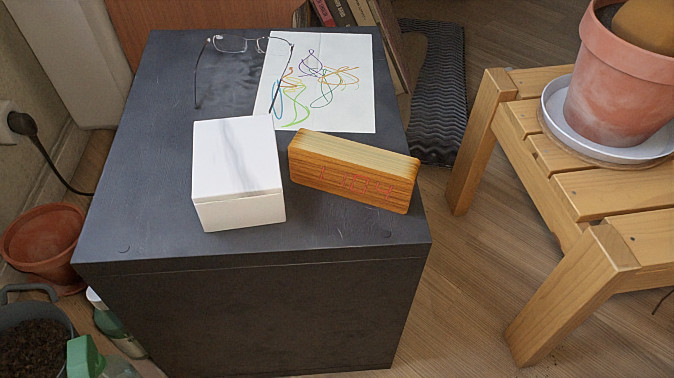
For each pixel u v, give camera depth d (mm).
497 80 770
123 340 734
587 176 640
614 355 835
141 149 566
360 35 742
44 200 970
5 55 886
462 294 905
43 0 825
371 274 530
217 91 643
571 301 631
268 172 463
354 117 612
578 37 1516
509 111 737
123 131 586
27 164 938
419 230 495
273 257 483
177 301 544
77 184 1068
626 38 572
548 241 991
